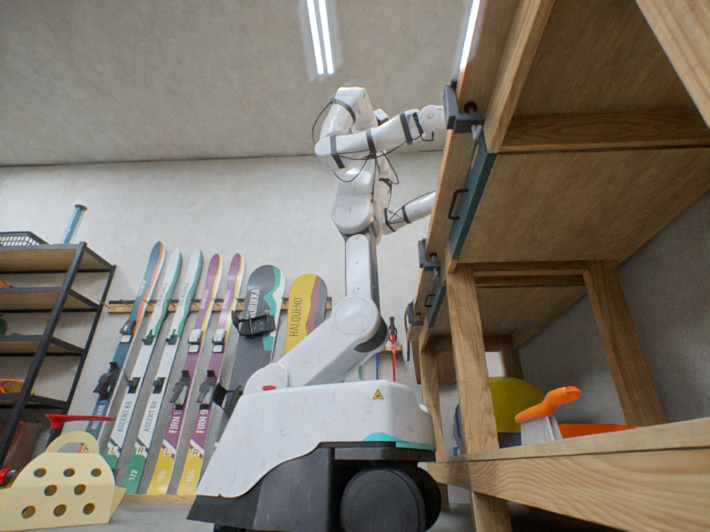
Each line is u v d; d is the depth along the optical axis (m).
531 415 0.699
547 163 0.805
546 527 1.325
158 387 2.453
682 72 0.288
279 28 2.485
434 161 3.373
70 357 2.735
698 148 0.765
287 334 2.624
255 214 3.221
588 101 0.781
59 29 2.501
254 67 2.730
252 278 2.893
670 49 0.299
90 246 3.169
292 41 2.561
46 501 1.248
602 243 1.089
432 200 1.591
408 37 2.531
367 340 1.205
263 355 2.542
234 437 1.037
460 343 1.161
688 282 0.990
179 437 2.293
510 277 1.361
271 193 3.315
